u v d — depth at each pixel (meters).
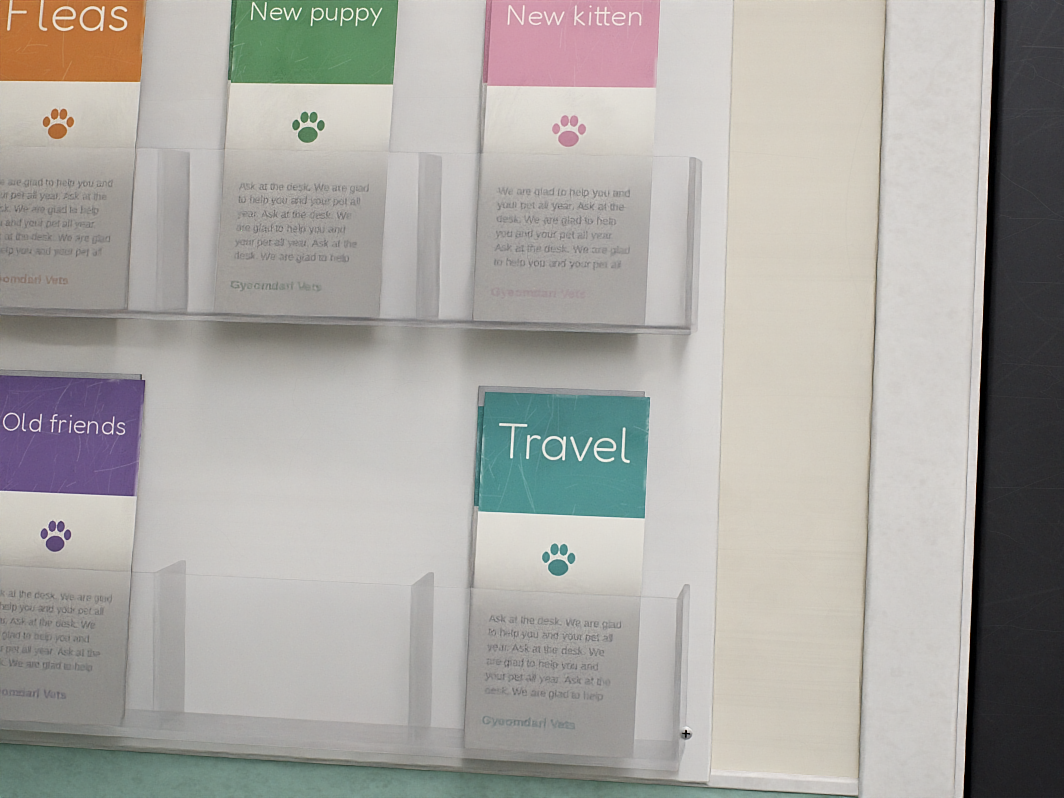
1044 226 1.208
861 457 1.232
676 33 1.218
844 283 1.226
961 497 1.212
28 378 1.289
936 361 1.208
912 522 1.217
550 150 1.207
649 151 1.198
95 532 1.269
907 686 1.225
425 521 1.262
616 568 1.220
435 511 1.260
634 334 1.234
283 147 1.231
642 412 1.230
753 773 1.250
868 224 1.221
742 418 1.241
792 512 1.240
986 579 1.228
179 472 1.283
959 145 1.198
